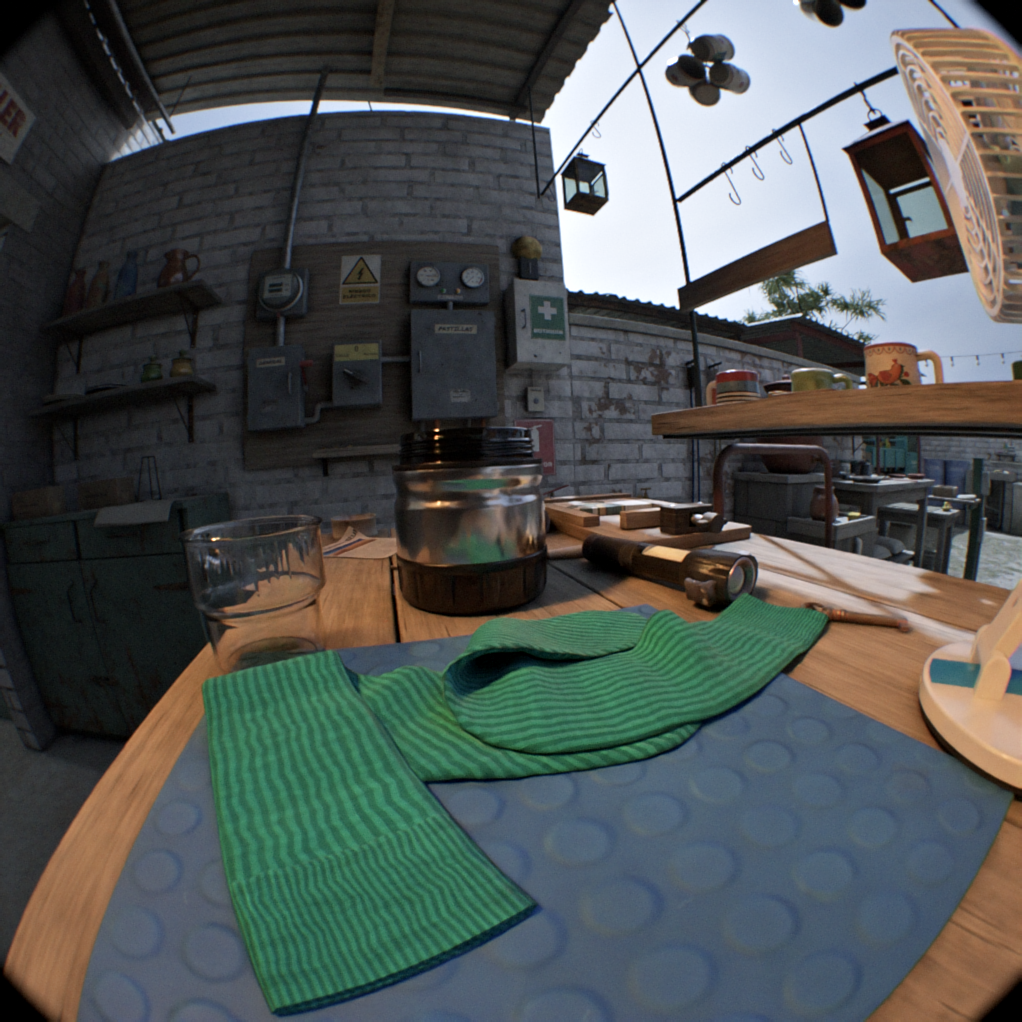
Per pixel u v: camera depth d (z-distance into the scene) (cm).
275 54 95.9
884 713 11.9
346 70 121.4
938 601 20.7
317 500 152.7
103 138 75.8
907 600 22.3
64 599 86.9
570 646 21.1
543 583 32.1
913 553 206.9
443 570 27.8
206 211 119.3
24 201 46.3
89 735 94.3
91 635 91.6
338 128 130.5
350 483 155.7
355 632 25.8
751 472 208.7
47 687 83.1
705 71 53.2
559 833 9.6
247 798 9.4
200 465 136.2
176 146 104.1
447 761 12.4
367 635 25.4
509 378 170.0
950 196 9.1
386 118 136.2
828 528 101.8
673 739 12.8
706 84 56.4
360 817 9.5
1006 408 20.4
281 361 129.8
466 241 156.9
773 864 6.9
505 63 129.5
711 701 14.5
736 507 211.4
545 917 6.7
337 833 8.7
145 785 9.2
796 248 50.5
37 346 87.9
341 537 59.9
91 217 95.1
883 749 9.5
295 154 127.0
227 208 122.5
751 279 61.9
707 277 72.6
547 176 162.8
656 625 19.4
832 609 21.9
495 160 154.9
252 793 9.6
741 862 7.3
